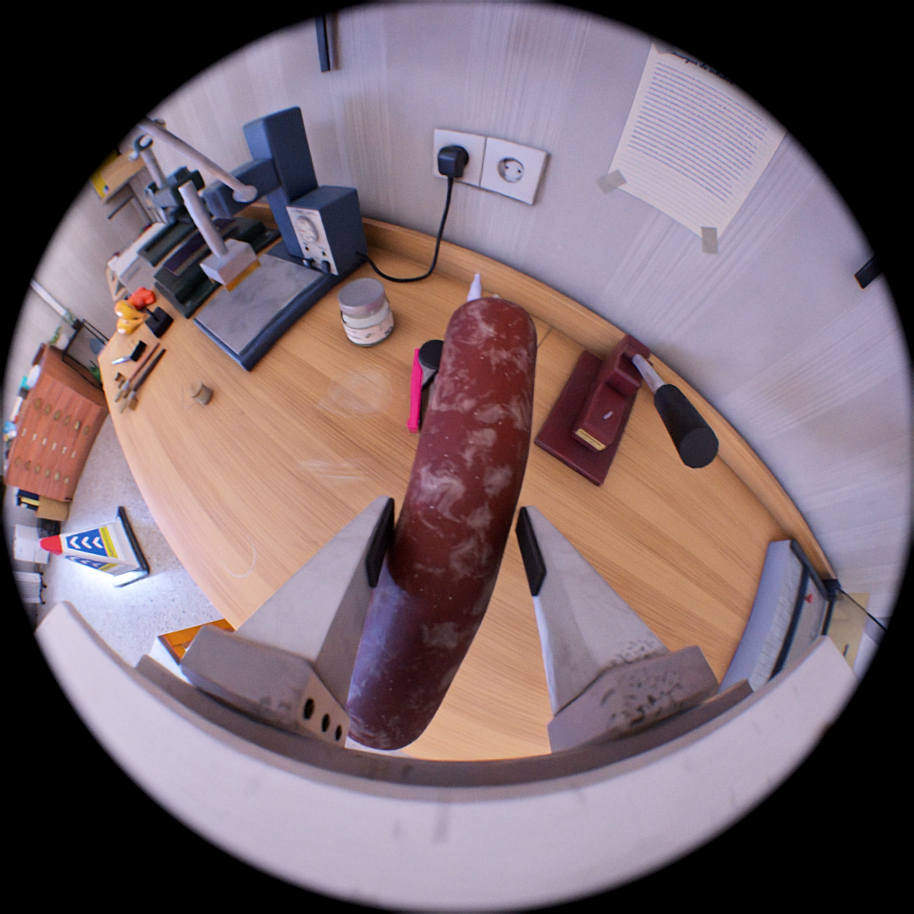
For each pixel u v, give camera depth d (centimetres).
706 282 22.6
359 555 6.5
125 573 85.9
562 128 16.6
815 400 19.0
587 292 36.6
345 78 14.6
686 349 32.6
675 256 23.0
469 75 13.1
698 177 12.9
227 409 35.6
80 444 92.6
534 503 34.9
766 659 22.3
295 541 31.4
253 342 36.0
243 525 31.1
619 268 29.9
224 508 31.4
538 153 20.5
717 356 29.3
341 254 37.5
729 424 35.8
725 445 36.5
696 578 32.8
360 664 7.3
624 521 34.9
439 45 9.1
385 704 6.5
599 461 35.4
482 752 24.4
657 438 39.0
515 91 13.9
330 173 35.1
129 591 86.1
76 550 50.1
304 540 31.5
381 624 7.5
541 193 26.3
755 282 17.3
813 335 14.5
